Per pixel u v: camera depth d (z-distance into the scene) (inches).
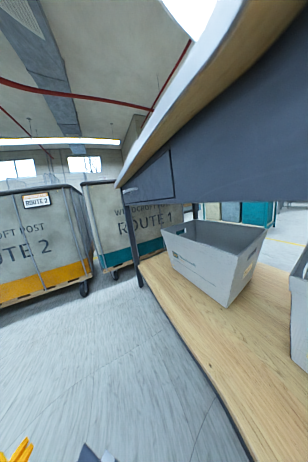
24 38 41.13
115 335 21.10
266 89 2.77
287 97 2.47
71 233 29.31
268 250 42.19
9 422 12.40
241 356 10.23
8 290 22.63
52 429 11.37
